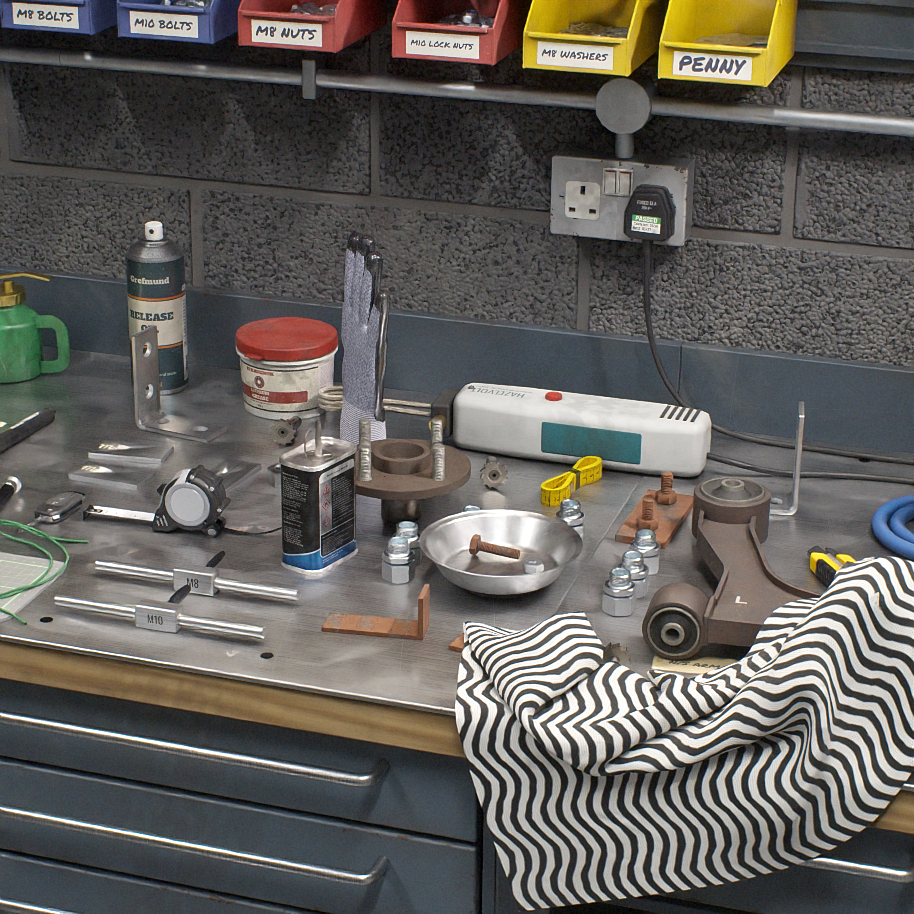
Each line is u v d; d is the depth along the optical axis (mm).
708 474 2290
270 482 2251
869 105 2257
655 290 2399
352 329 2247
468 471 2145
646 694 1818
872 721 1731
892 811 1727
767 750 1751
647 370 2413
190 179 2530
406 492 2098
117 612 1952
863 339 2346
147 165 2536
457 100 2393
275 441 2363
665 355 2401
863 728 1733
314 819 1936
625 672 1832
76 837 2025
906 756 1711
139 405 2382
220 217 2532
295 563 2058
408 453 2178
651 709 1758
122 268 2594
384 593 2018
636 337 2414
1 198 2611
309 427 2402
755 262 2353
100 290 2591
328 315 2510
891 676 1725
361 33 2285
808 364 2354
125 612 1949
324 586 2030
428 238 2461
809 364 2353
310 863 1912
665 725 1760
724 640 1883
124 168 2547
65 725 1937
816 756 1706
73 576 2044
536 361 2450
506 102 2350
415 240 2467
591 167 2324
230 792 1952
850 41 2228
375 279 2197
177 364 2485
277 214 2509
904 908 1784
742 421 2400
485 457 2327
